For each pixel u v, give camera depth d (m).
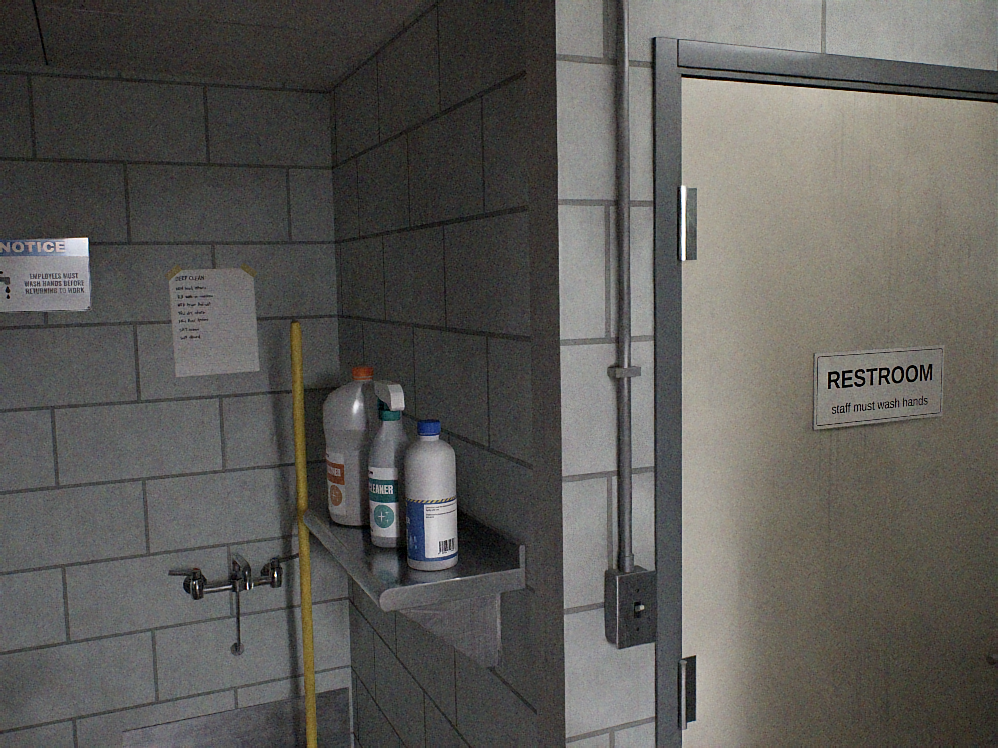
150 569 2.438
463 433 1.734
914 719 1.717
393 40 1.979
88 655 2.394
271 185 2.480
